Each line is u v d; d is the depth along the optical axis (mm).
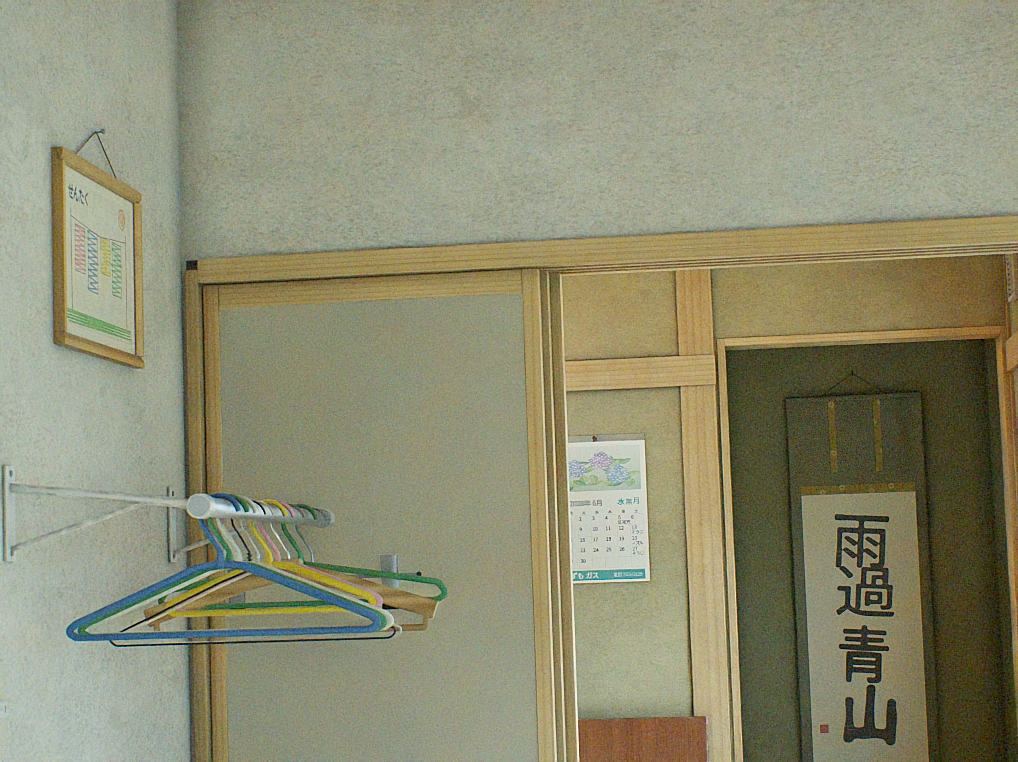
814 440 6772
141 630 3103
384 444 3356
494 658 3303
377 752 3313
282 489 3371
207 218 3412
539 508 3314
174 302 3360
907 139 3280
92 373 2928
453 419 3346
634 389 6160
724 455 6101
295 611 2865
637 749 5981
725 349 6235
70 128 2879
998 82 3271
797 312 6120
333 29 3414
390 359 3368
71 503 2814
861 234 3268
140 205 3139
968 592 6689
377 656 3327
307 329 3389
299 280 3399
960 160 3267
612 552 6118
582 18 3363
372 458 3357
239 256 3400
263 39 3428
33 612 2648
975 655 6668
